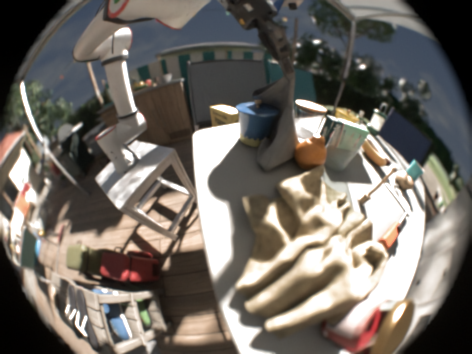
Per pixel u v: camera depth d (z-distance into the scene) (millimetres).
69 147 785
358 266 81
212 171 241
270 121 240
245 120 245
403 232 97
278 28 87
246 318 81
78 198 880
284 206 180
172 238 676
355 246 118
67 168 858
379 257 69
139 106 1025
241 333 67
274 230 135
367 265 72
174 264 623
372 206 164
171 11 66
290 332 53
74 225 607
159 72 1245
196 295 500
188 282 553
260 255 132
